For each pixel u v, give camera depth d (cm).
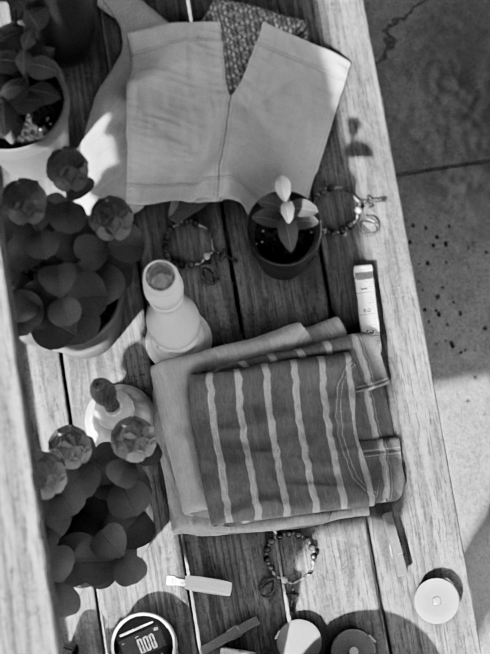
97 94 110.7
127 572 89.9
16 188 81.4
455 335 196.0
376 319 108.0
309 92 110.7
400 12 201.3
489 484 193.7
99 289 93.7
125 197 109.5
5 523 64.2
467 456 194.1
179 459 104.7
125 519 92.8
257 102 109.9
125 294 99.8
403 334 109.2
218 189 107.0
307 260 102.8
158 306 92.1
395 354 109.0
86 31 106.3
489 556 192.6
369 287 108.2
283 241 98.9
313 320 109.3
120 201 85.1
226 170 106.6
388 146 110.9
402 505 107.7
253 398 105.3
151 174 109.5
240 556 107.3
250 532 107.5
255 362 105.3
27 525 64.2
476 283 196.8
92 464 91.1
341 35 111.9
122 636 104.0
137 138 108.3
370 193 110.4
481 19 201.2
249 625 105.3
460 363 195.6
